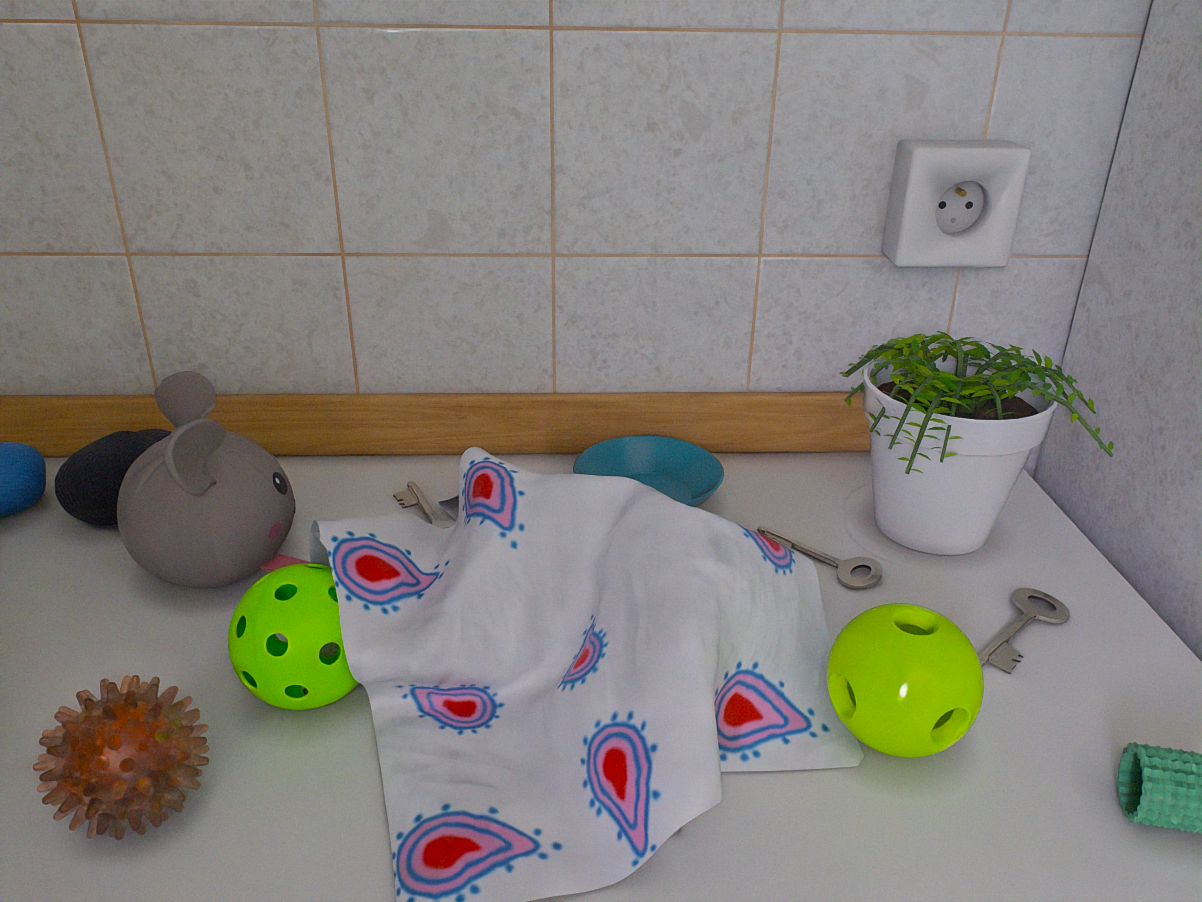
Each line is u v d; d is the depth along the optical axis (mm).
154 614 567
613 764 426
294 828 429
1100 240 690
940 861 418
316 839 424
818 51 643
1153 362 629
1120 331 666
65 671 521
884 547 644
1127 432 659
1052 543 652
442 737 473
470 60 636
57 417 723
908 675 437
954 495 603
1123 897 403
